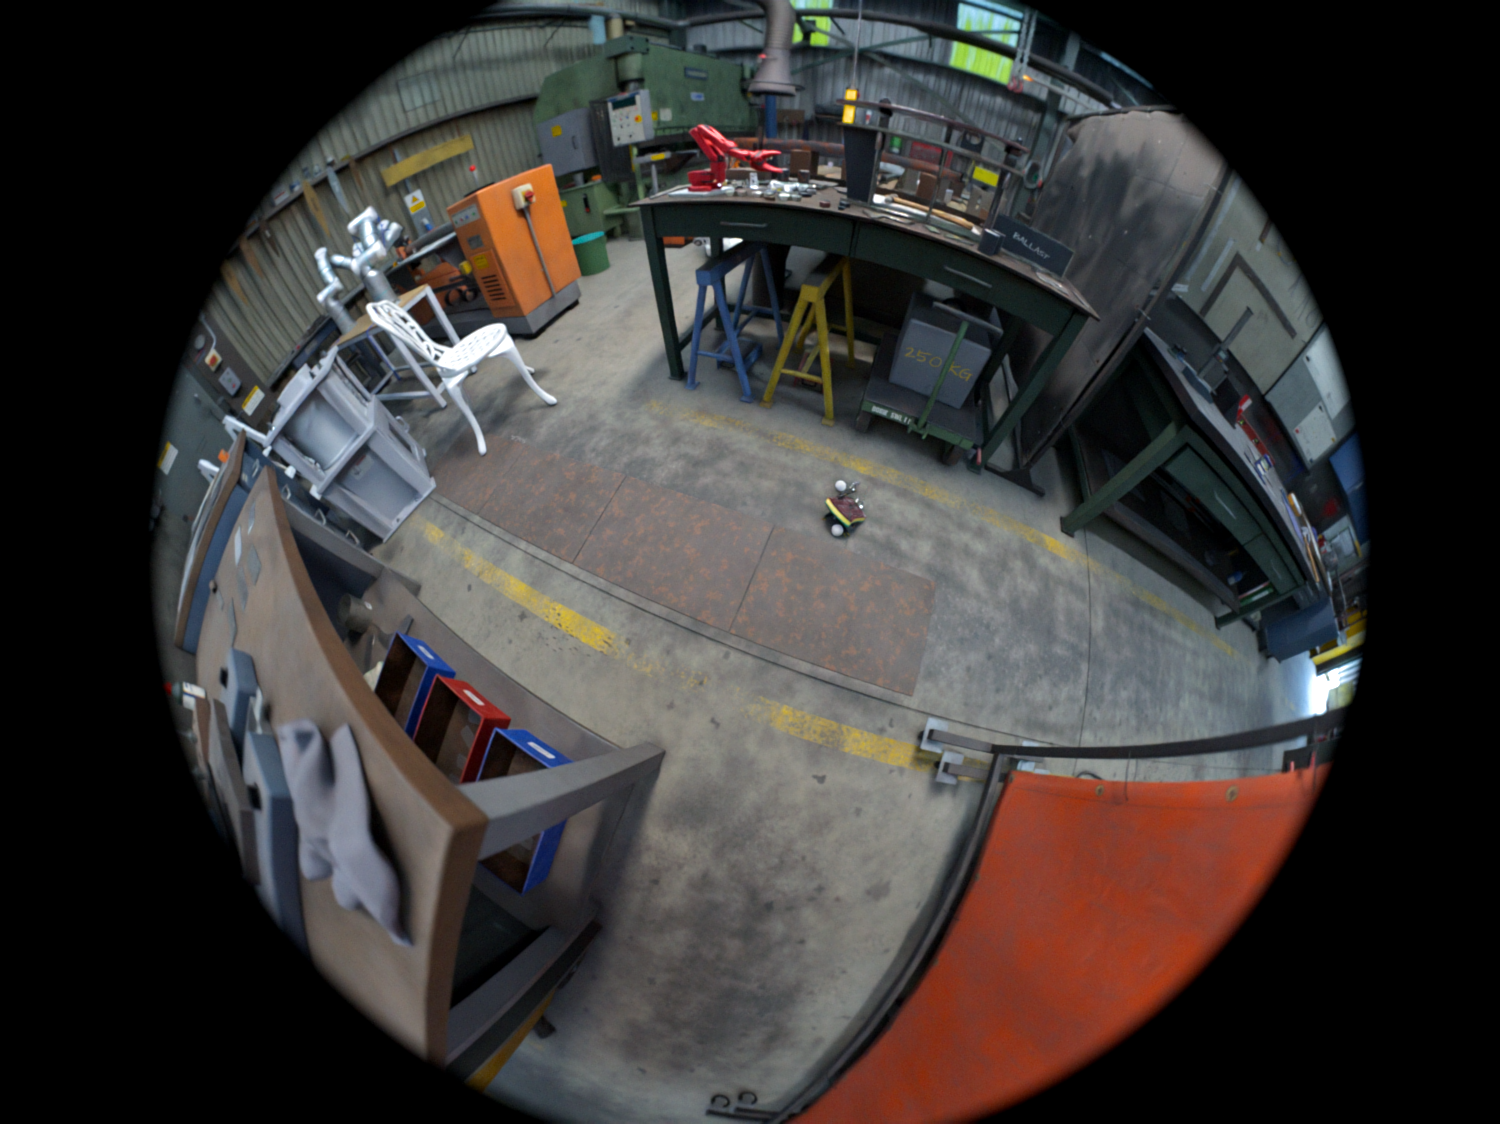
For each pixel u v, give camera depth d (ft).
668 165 7.129
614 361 5.299
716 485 4.162
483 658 2.513
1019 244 1.994
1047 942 0.750
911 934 2.009
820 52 5.942
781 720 3.083
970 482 4.296
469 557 3.710
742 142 2.869
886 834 2.573
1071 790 1.428
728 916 2.198
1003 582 3.682
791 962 1.930
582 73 2.988
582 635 3.370
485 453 4.452
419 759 0.579
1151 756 0.926
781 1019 1.510
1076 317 2.005
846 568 3.729
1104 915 0.579
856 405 4.823
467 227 3.220
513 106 3.996
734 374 5.070
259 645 0.485
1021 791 1.881
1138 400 2.722
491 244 3.630
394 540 3.797
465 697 2.067
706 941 2.045
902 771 2.846
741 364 4.274
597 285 6.955
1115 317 2.076
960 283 2.387
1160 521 3.385
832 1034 1.342
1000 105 5.490
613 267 7.523
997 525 4.019
